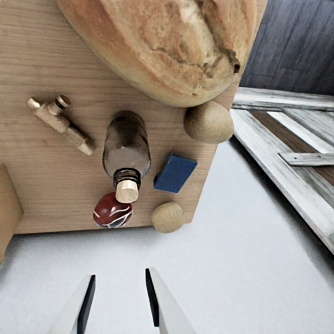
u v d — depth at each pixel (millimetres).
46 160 219
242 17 101
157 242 335
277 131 690
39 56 157
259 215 414
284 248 358
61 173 234
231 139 670
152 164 247
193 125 176
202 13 96
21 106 179
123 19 91
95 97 184
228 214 405
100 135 210
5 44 149
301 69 1091
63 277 274
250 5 101
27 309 242
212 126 171
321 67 1103
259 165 506
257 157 514
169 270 301
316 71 1113
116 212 231
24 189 240
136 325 243
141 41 96
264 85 1116
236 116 718
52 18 144
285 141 635
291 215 426
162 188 257
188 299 273
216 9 93
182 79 113
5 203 219
